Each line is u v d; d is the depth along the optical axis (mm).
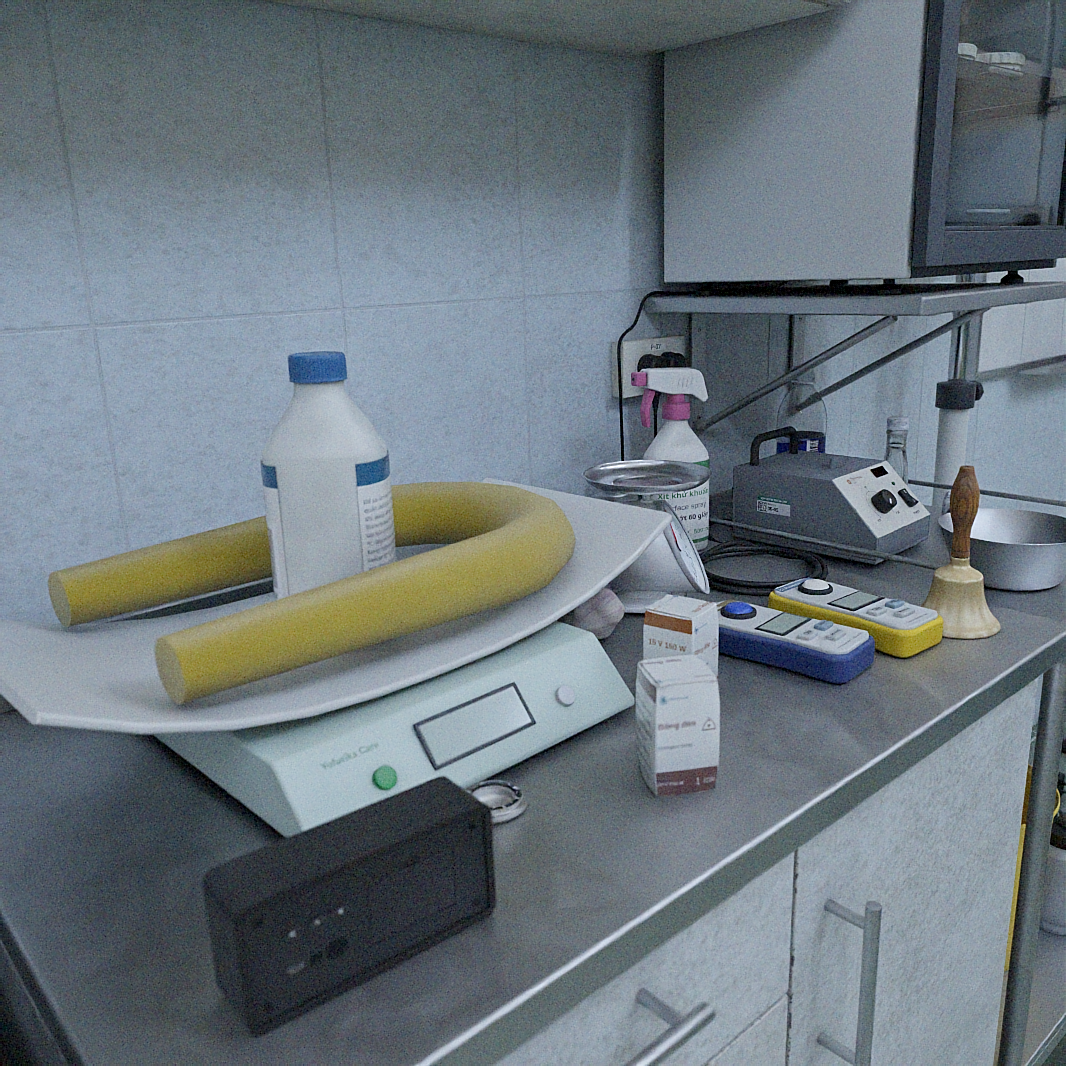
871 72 1004
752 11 991
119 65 817
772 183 1118
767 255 1143
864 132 1023
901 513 1235
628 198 1239
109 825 656
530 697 734
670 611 774
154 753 754
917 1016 925
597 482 964
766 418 1527
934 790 854
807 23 1045
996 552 1070
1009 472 2182
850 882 777
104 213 830
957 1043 1014
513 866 594
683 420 1173
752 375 1481
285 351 964
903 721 758
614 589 1023
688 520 1195
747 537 1309
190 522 931
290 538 730
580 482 1275
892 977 868
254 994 463
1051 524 1154
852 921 736
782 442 1419
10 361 803
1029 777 1337
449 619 714
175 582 773
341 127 960
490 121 1077
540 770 706
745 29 1068
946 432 1685
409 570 690
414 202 1031
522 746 705
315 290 974
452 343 1097
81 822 661
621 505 914
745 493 1296
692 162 1195
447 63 1027
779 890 702
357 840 499
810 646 837
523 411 1186
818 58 1044
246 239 917
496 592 729
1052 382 2251
